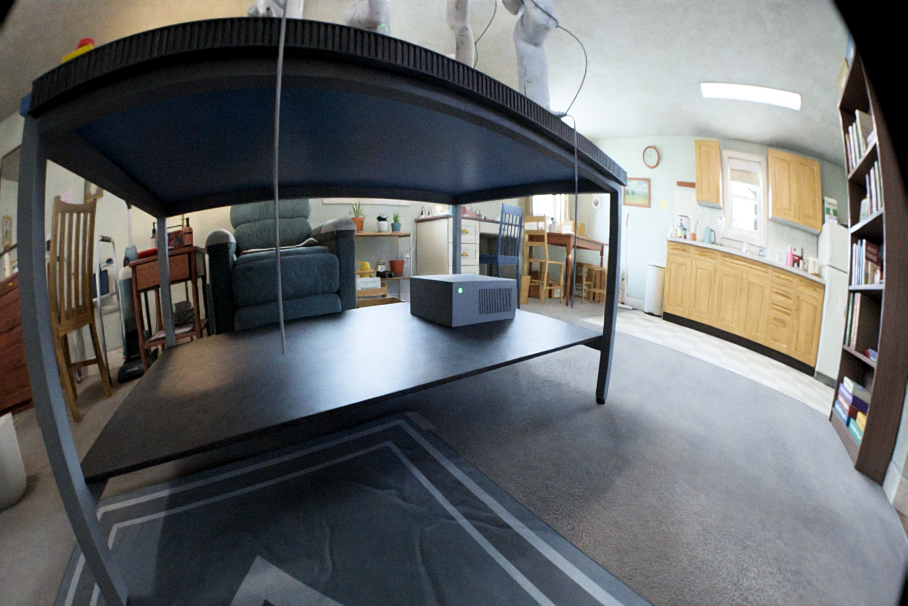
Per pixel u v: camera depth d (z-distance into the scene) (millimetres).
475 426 1071
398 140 852
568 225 3698
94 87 168
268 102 500
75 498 272
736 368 1683
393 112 652
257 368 794
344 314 1473
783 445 731
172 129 445
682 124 2577
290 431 1033
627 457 855
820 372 1407
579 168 811
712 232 2835
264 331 1218
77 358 1424
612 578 495
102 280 1513
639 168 3616
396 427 1056
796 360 1732
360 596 507
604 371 1162
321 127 692
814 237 1401
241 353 934
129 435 445
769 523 460
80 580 340
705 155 2470
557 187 1203
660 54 1627
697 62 1425
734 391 1280
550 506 708
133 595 384
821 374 1394
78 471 291
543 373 1531
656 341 2278
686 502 634
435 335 1072
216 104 434
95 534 308
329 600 494
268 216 1936
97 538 311
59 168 1017
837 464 474
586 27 1735
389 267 3155
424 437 999
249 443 951
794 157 1301
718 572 424
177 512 619
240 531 609
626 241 3808
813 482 485
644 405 1175
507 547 603
